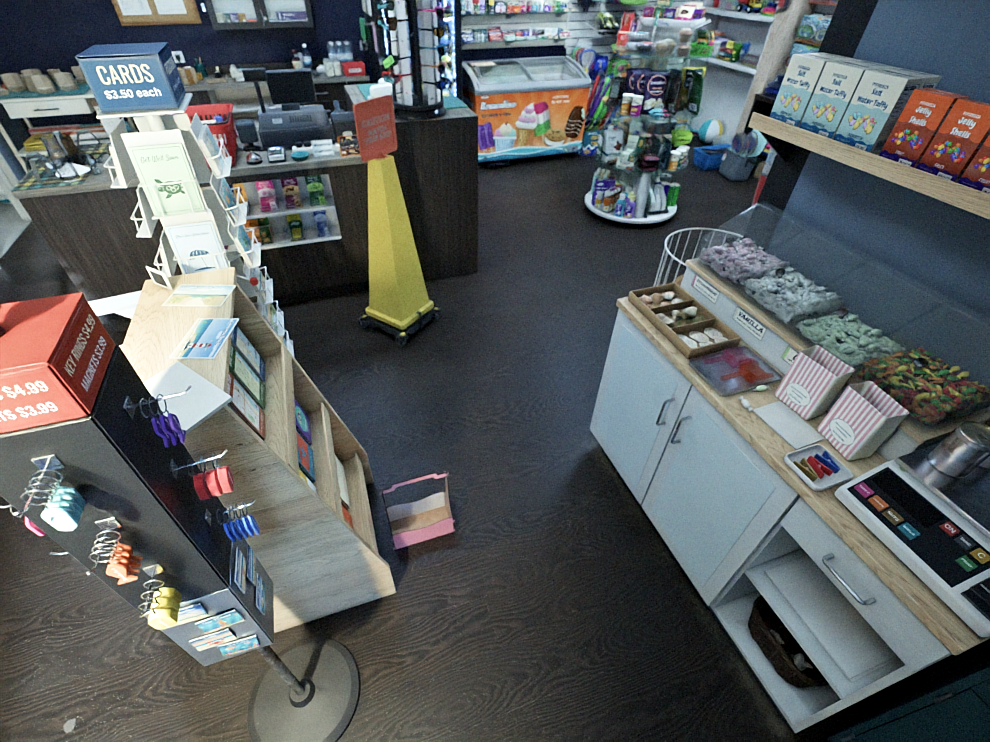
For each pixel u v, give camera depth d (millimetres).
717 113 5860
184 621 901
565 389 2628
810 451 1243
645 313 1682
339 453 1966
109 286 2746
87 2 3874
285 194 2873
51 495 563
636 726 1498
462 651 1652
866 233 1417
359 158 2725
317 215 3026
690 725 1501
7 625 1701
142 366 1040
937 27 1164
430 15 2461
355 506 1841
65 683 1570
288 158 2685
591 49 5088
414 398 2566
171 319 1170
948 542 983
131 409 665
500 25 4914
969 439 1007
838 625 1340
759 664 1534
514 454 2290
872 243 1407
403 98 2688
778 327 1451
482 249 3820
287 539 1364
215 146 1426
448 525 1942
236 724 1492
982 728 1003
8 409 533
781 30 4597
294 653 1614
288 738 1440
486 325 3061
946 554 973
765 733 1487
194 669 1604
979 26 1094
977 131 1005
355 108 2129
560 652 1652
